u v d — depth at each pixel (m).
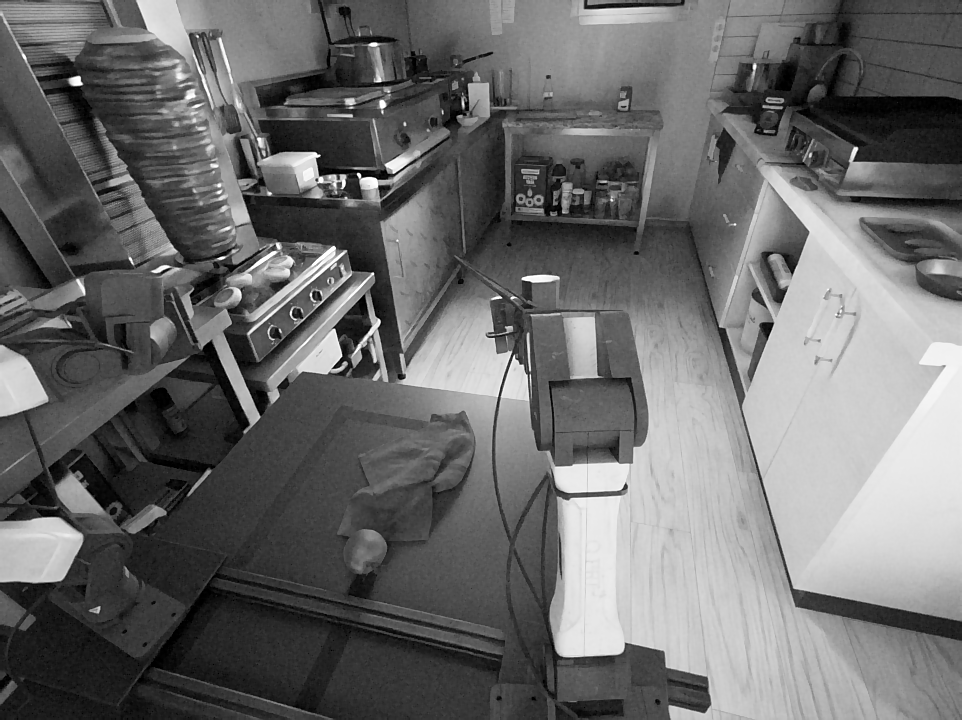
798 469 1.322
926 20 1.908
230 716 0.540
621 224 3.168
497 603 0.665
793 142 1.706
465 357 2.341
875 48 2.272
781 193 1.585
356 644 0.627
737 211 2.241
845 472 1.090
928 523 1.034
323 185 1.716
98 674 0.574
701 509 1.587
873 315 1.054
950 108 1.618
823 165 1.469
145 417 1.642
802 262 1.456
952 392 0.847
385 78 2.167
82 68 1.060
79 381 0.499
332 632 0.640
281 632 0.642
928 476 0.963
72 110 1.172
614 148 3.416
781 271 1.870
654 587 1.377
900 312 0.897
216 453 1.593
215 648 0.628
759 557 1.442
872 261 1.061
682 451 1.799
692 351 2.324
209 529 0.777
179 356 0.676
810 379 1.314
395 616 0.630
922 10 1.942
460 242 2.799
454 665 0.603
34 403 0.475
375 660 0.610
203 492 0.840
